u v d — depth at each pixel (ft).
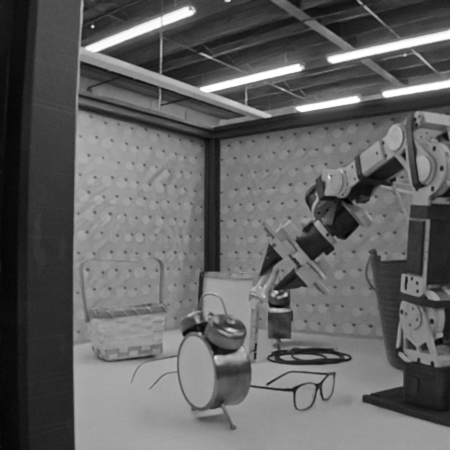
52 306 0.390
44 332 0.383
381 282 3.584
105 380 3.280
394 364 3.567
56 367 0.390
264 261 3.557
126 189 5.094
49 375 0.384
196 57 29.444
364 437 2.227
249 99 39.556
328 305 5.158
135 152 5.200
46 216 0.389
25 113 0.380
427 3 23.382
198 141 5.963
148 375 3.444
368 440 2.187
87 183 4.724
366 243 4.949
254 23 24.540
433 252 2.624
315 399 2.722
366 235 4.952
